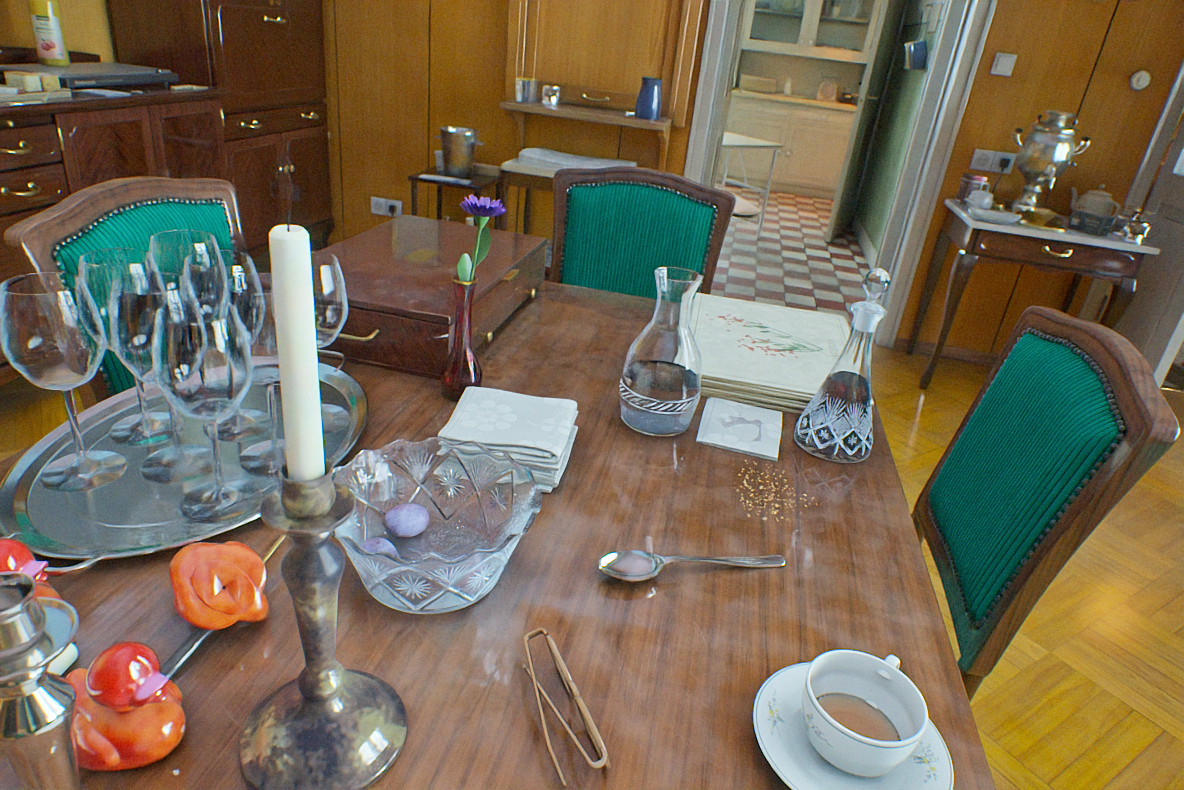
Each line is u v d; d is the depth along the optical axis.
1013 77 3.135
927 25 4.526
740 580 0.766
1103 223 2.887
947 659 0.696
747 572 0.779
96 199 1.110
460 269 0.996
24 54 2.565
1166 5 2.936
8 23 2.539
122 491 0.781
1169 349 2.891
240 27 3.009
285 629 0.642
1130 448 0.841
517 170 3.242
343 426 0.947
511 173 3.252
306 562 0.469
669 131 3.459
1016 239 2.932
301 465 0.442
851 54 6.895
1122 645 1.905
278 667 0.605
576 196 1.828
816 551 0.825
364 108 3.731
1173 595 2.119
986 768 0.591
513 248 1.403
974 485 1.141
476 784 0.532
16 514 0.721
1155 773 1.557
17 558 0.576
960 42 3.198
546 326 1.344
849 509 0.908
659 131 3.262
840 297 4.381
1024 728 1.627
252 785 0.509
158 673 0.508
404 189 3.864
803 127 7.081
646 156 3.559
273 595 0.676
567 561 0.763
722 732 0.595
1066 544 0.909
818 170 7.207
